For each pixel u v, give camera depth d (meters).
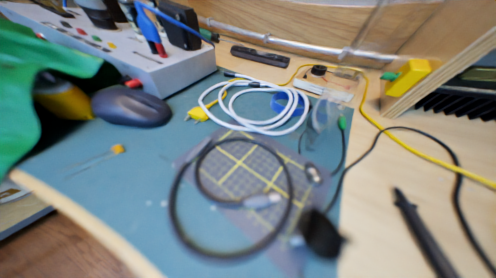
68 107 0.208
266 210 0.153
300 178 0.181
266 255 0.129
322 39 0.451
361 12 0.394
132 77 0.259
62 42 0.287
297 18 0.451
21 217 0.842
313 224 0.094
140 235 0.137
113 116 0.202
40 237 0.890
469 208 0.184
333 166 0.202
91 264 0.817
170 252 0.130
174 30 0.279
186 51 0.297
